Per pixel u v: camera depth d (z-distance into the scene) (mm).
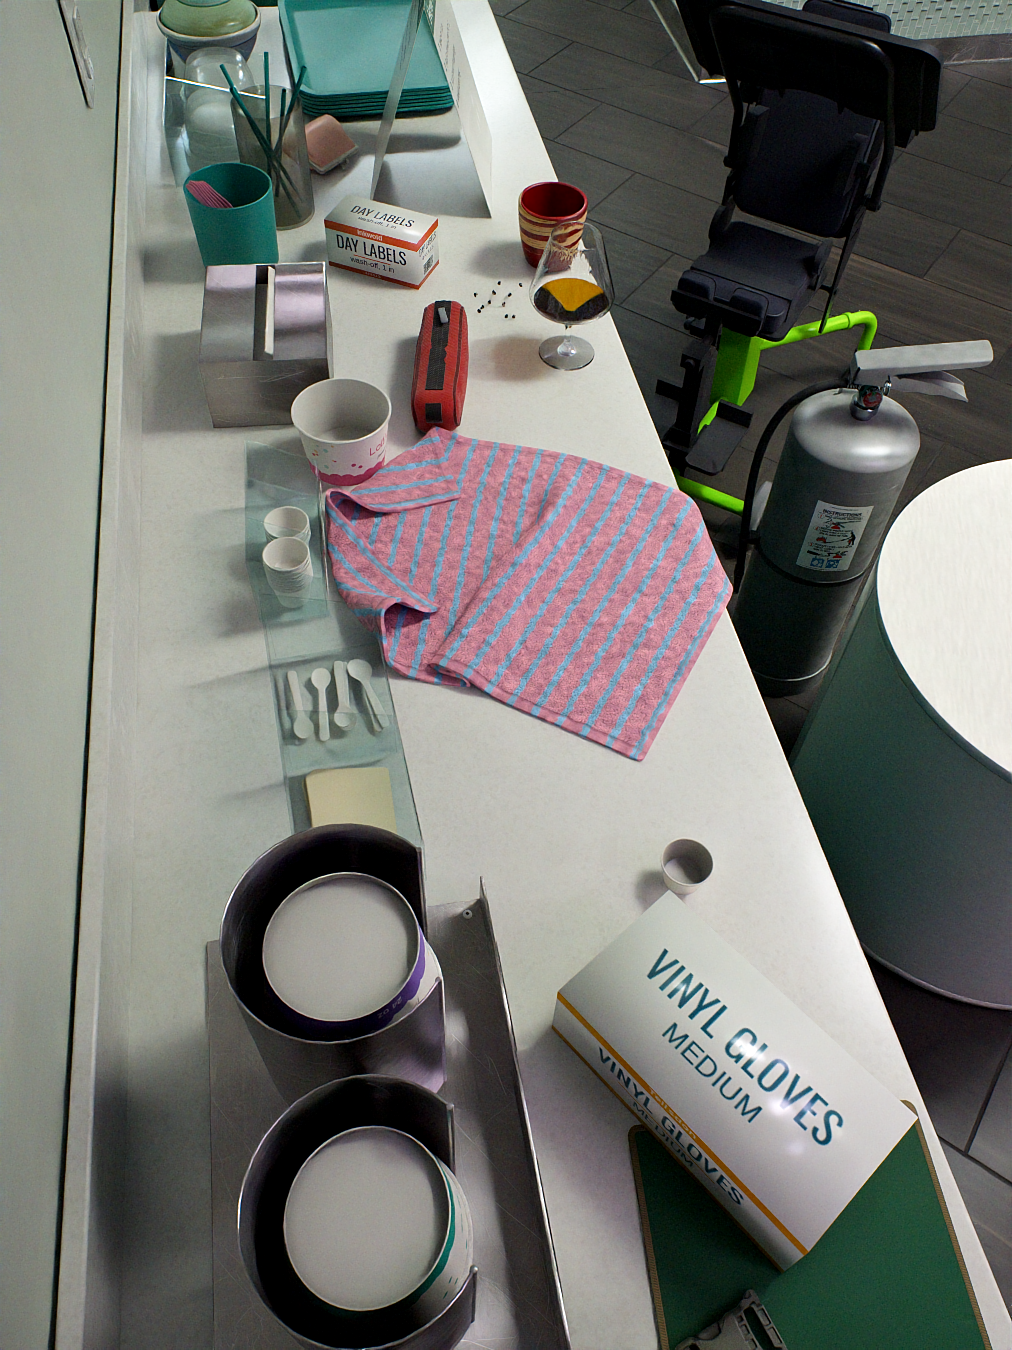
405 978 695
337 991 689
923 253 3105
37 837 741
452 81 1410
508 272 1450
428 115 1692
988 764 1366
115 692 935
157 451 1225
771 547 1902
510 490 1198
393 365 1328
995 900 1527
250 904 723
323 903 724
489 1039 837
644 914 825
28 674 768
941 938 1658
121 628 992
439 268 1451
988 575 1543
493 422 1270
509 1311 730
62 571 896
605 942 891
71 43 1233
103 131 1382
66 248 1075
